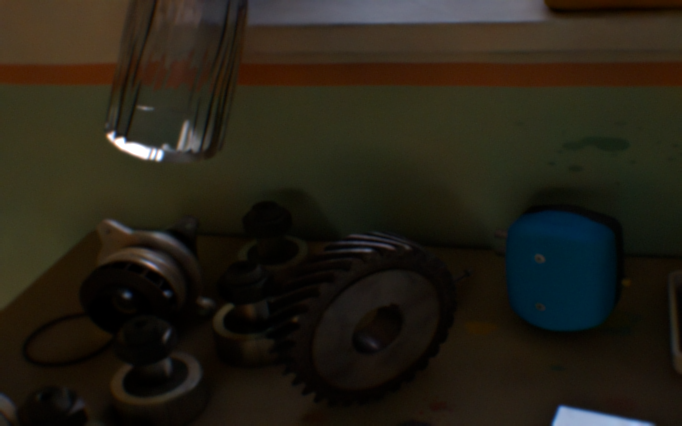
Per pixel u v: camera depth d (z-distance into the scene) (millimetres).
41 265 937
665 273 725
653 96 692
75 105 823
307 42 704
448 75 723
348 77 744
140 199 861
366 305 558
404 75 732
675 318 634
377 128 762
